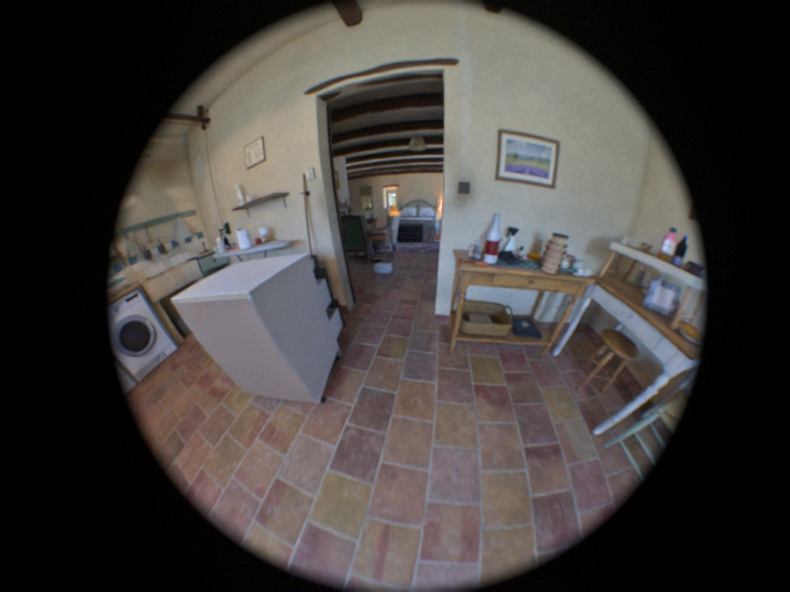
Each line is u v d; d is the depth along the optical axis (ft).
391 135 9.136
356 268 10.104
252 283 1.595
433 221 17.399
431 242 17.067
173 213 3.432
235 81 1.876
